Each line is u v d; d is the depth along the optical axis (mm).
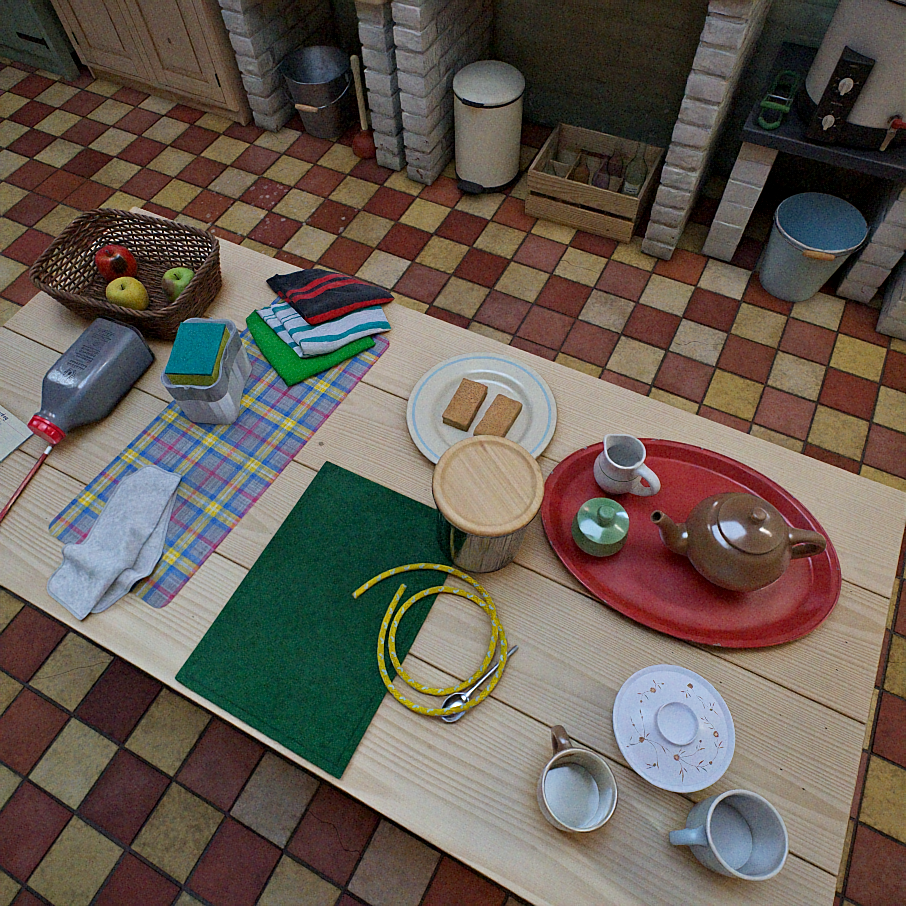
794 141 1853
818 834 766
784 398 2014
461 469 836
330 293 1175
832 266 2048
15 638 1704
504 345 1147
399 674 861
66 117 2860
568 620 900
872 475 1873
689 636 866
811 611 884
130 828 1478
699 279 2278
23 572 958
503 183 2509
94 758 1554
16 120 2860
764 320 2173
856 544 944
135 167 2672
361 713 843
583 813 777
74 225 1194
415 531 969
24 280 2364
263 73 2559
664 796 790
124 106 2890
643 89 2435
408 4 2025
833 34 1703
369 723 838
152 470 1035
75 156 2725
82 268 1224
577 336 2161
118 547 945
